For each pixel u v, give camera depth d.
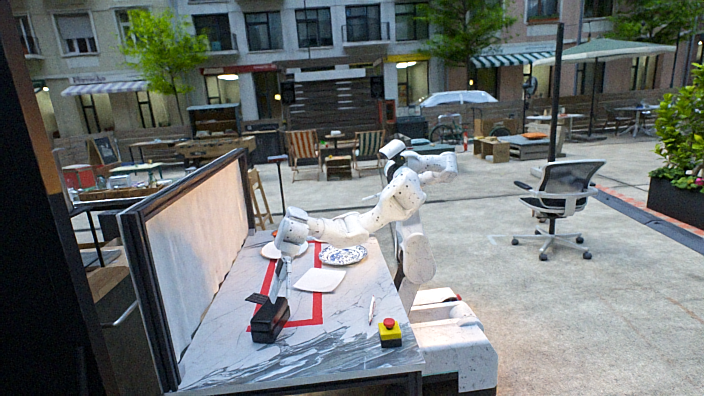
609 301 2.533
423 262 1.706
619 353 2.047
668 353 2.019
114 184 2.947
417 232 1.694
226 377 1.119
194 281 1.426
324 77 9.434
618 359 2.003
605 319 2.346
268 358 1.189
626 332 2.211
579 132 10.670
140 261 0.977
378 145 7.202
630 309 2.428
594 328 2.269
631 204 4.307
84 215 5.823
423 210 4.806
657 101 10.616
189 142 7.612
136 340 1.501
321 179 7.177
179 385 1.101
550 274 2.951
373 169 7.783
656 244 3.337
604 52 7.925
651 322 2.284
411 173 1.539
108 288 1.331
